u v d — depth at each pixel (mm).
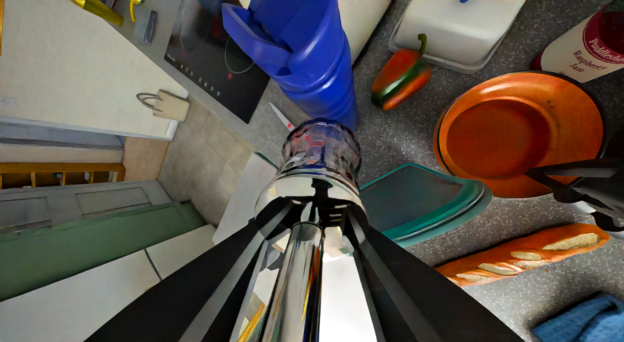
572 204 116
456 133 229
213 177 1833
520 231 208
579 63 149
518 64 205
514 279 210
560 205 191
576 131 152
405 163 265
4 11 856
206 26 461
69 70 1196
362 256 72
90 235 1152
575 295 184
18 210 1225
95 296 877
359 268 72
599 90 174
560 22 186
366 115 289
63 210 1413
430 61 242
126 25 722
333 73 107
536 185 165
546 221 197
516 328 209
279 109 367
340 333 408
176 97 1844
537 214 200
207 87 464
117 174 2851
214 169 1822
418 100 255
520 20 202
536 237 191
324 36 76
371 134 286
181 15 516
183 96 1977
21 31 941
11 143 1843
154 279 1107
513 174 185
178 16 523
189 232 1563
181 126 2085
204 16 465
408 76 206
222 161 1761
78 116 1375
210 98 468
